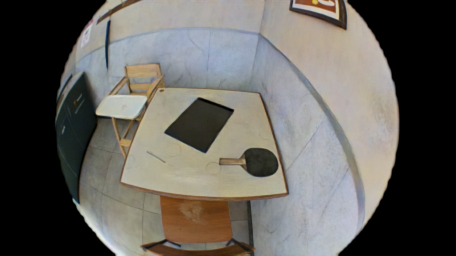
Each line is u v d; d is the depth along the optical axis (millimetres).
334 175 318
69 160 656
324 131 397
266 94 956
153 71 1055
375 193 115
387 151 114
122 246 547
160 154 613
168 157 610
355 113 259
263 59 1011
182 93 942
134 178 505
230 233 637
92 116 1326
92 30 637
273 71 835
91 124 1307
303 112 529
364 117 223
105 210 797
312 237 302
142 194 1093
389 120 116
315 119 450
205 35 1089
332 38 301
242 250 352
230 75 1379
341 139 306
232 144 703
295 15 490
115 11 637
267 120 849
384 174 102
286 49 647
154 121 744
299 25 482
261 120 842
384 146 132
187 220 664
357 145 244
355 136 256
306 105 508
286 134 664
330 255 124
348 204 216
